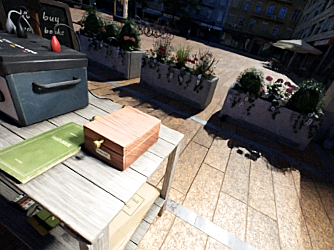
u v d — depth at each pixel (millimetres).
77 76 556
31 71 431
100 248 334
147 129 474
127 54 2340
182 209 932
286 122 1861
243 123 2060
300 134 1851
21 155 382
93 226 308
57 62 481
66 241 569
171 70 2169
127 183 404
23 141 418
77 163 417
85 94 610
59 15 1651
